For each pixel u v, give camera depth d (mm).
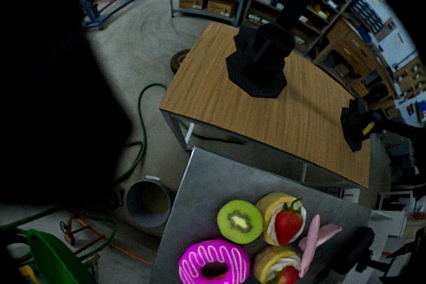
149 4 1406
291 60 440
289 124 384
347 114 425
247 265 147
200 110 362
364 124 341
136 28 1261
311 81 433
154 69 1162
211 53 401
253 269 165
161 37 1248
